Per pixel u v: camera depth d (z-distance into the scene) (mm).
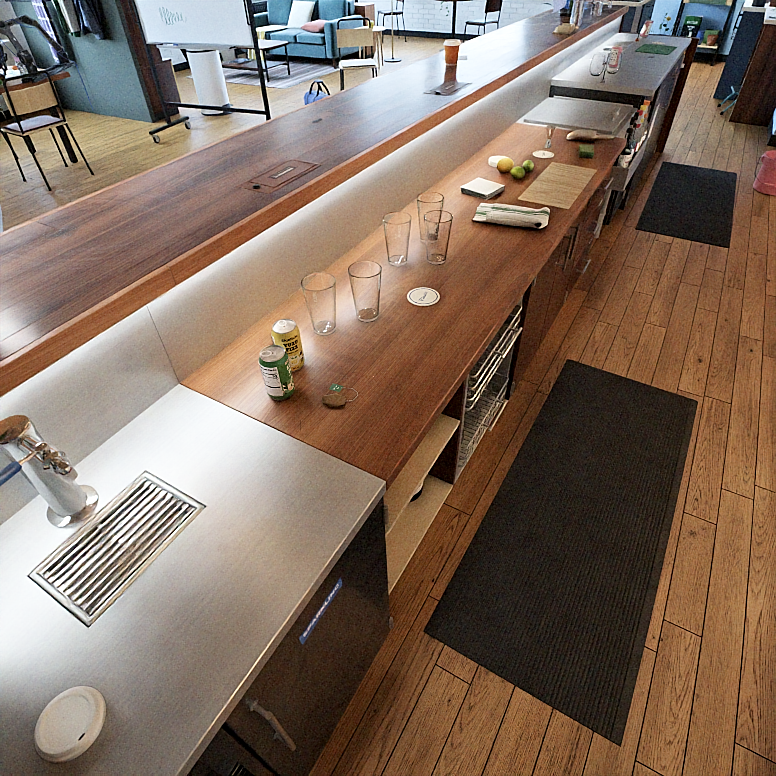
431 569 1676
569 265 2354
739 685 1392
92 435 1029
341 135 1638
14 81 4119
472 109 2115
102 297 954
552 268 1980
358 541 965
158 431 1081
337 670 1141
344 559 931
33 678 724
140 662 739
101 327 941
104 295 959
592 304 2782
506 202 1897
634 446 2030
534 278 1708
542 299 2017
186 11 4304
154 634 769
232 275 1226
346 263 1588
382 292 1460
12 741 665
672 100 4246
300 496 951
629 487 1886
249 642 758
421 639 1512
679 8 7005
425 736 1328
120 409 1069
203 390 1173
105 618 788
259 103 6122
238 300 1274
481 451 2039
